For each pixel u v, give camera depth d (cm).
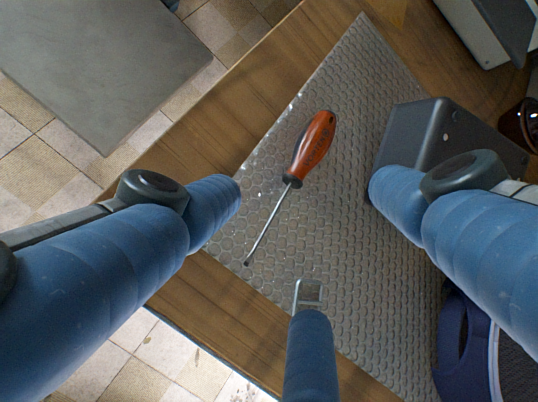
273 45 27.0
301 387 7.6
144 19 93.6
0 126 80.3
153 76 92.4
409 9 37.5
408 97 34.9
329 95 29.2
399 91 34.2
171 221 5.6
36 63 78.9
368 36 33.1
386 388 27.5
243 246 23.1
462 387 26.7
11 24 77.6
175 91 95.1
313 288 25.4
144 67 91.5
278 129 26.0
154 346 89.7
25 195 80.7
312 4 29.9
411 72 35.8
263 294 23.3
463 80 40.9
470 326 27.0
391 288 29.5
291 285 24.5
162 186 6.4
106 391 82.8
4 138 80.4
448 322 29.4
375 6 34.4
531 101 41.1
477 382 25.5
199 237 7.0
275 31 27.4
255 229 23.7
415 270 31.4
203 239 7.1
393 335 28.8
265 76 26.2
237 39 117.8
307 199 26.4
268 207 24.5
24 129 82.6
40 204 81.9
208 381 95.3
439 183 5.6
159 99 92.3
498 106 44.4
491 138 26.4
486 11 29.3
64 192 84.8
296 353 8.9
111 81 86.7
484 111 42.4
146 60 92.1
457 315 29.1
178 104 103.4
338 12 31.5
